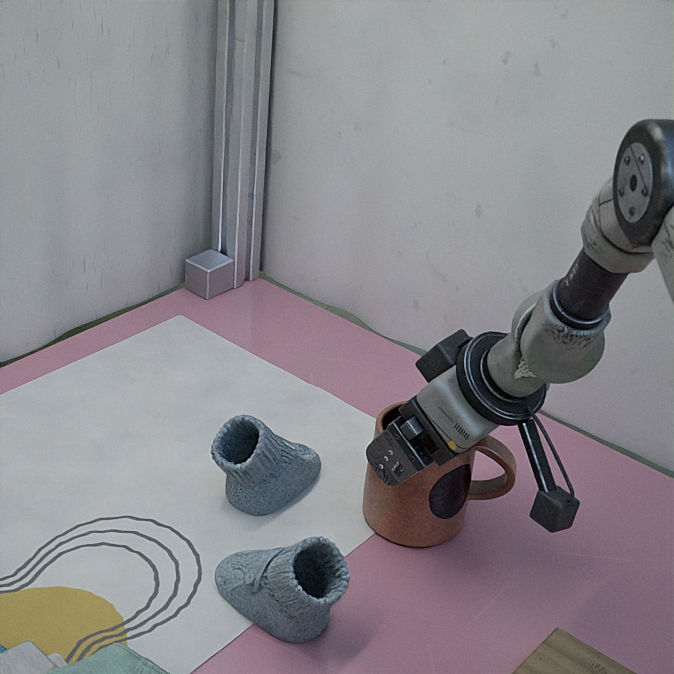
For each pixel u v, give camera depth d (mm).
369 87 1125
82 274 1158
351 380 1139
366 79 1124
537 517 826
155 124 1151
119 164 1135
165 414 1063
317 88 1159
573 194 1019
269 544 923
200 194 1256
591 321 737
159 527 930
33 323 1124
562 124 1002
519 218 1059
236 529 935
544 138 1015
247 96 1170
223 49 1159
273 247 1285
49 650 810
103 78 1076
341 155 1175
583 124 989
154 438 1030
